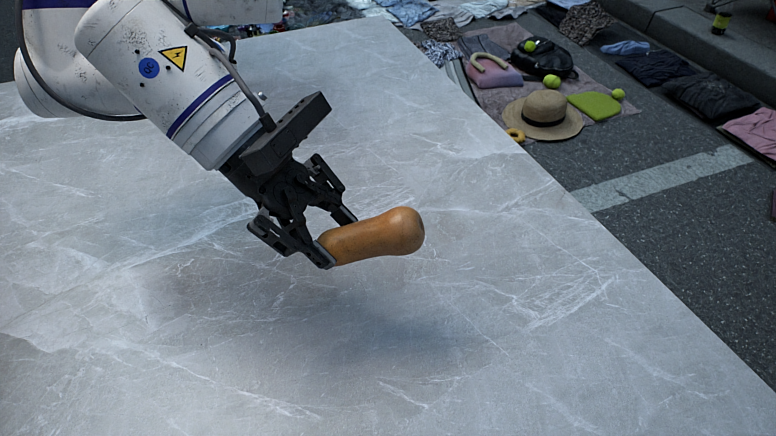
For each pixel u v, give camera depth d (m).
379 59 1.272
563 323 0.738
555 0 3.207
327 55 1.284
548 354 0.703
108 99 0.680
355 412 0.643
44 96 0.668
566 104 2.355
